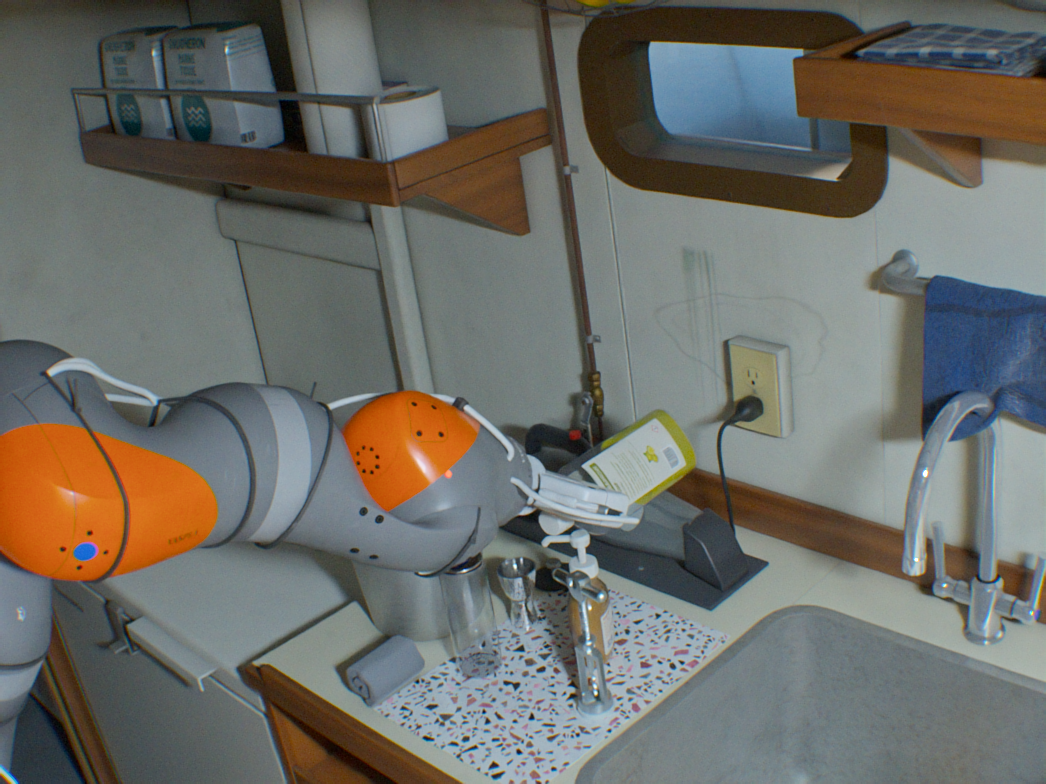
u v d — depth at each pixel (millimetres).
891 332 1523
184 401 1058
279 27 2189
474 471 1199
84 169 2303
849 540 1678
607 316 1876
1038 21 1221
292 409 1083
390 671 1557
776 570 1708
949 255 1420
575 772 1401
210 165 1944
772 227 1596
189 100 2015
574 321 1932
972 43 1182
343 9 1712
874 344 1548
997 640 1475
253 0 2216
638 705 1493
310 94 1691
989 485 1406
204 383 2588
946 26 1244
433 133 1699
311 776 1717
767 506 1766
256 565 2019
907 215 1442
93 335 2387
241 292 2609
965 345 1356
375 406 1195
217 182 2516
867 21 1377
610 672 1560
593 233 1832
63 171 2273
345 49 1731
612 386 1926
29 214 2241
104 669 2271
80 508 889
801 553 1736
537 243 1925
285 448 1058
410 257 2161
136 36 2106
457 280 2098
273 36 2212
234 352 2625
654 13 1587
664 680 1529
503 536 1899
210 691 1877
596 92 1712
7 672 994
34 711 3154
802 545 1745
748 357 1670
